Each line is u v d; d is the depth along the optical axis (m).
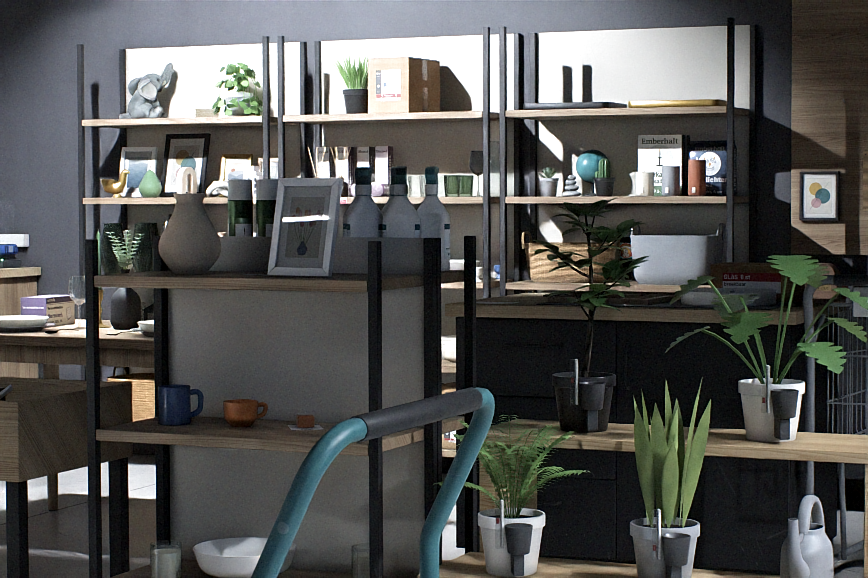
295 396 4.924
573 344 6.096
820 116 7.877
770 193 7.998
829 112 7.861
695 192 7.810
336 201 4.596
